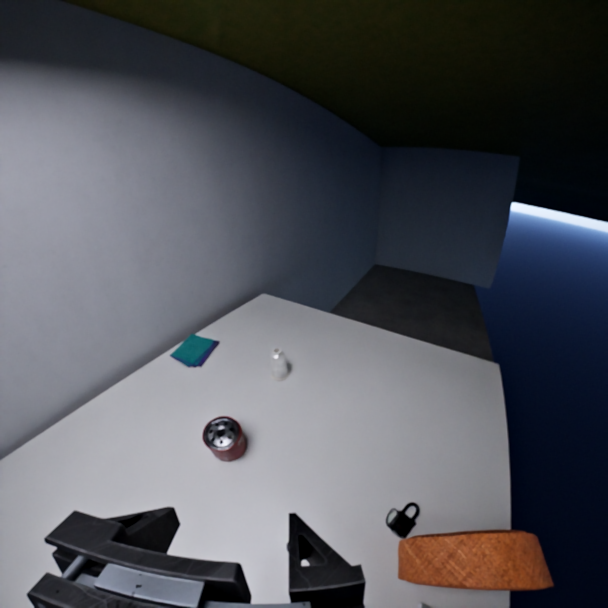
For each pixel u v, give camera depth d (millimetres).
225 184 972
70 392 554
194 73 618
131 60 424
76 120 387
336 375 729
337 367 762
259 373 753
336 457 475
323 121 1495
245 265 1244
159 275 820
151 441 495
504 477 334
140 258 731
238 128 913
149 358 847
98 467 393
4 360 364
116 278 665
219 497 384
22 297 398
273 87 981
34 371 444
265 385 703
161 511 81
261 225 1268
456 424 499
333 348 854
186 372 754
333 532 317
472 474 366
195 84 645
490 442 423
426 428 510
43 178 374
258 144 1055
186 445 499
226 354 846
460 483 357
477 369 665
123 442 476
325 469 449
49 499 284
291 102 1141
